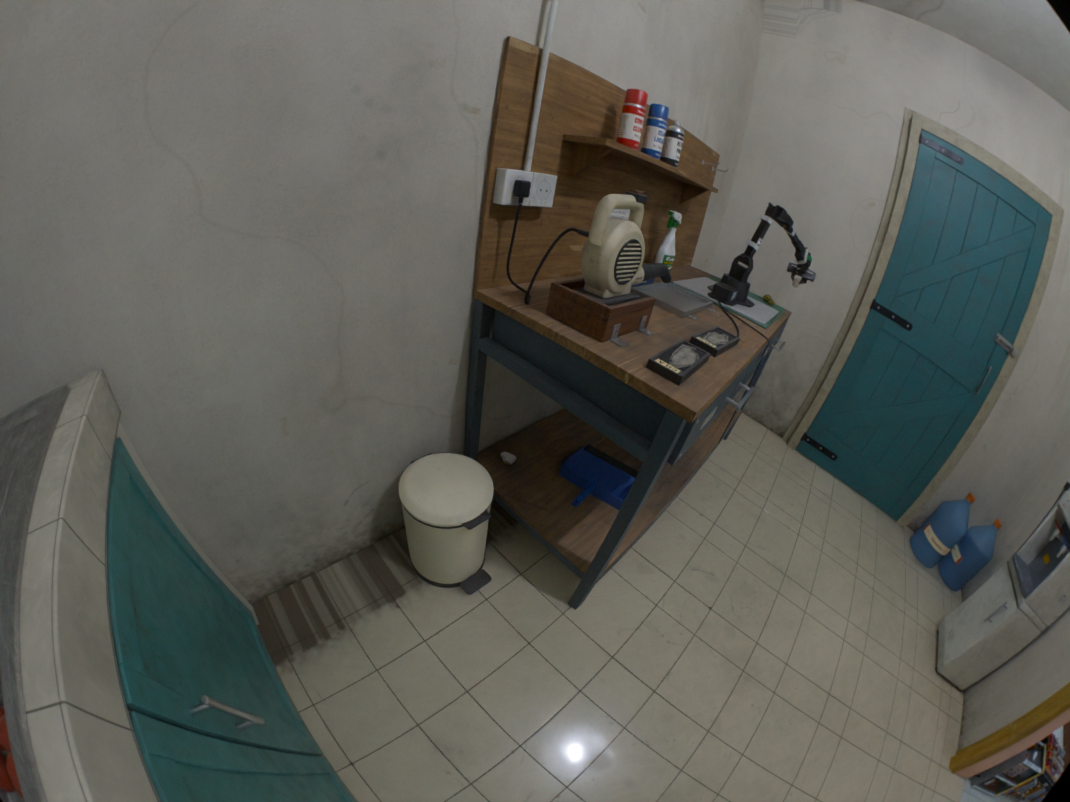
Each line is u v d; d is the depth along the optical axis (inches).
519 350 36.93
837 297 61.78
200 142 13.45
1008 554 25.83
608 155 38.40
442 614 39.72
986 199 24.29
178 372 19.62
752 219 70.79
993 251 26.98
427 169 26.36
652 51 33.11
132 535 12.82
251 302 21.98
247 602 32.54
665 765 25.31
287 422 29.00
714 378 28.20
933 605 36.88
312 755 18.87
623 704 32.11
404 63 19.38
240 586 31.85
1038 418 23.90
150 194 12.68
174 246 15.71
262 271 21.51
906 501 55.25
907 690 24.60
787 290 70.60
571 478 49.21
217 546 27.79
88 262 11.07
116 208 11.20
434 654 35.27
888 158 40.43
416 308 33.38
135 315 15.38
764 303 57.84
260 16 10.57
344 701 28.11
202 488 24.60
